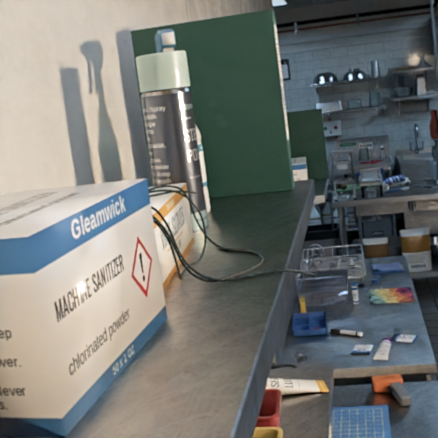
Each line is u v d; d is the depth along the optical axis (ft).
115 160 3.670
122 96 3.873
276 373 4.338
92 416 1.389
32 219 1.431
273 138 3.766
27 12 2.777
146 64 2.911
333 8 25.610
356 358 8.579
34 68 2.804
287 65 26.286
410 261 18.649
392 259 12.684
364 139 26.219
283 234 2.778
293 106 26.603
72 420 1.347
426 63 24.903
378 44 25.570
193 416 1.336
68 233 1.399
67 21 3.182
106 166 3.529
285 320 9.742
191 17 5.818
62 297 1.352
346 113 26.293
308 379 4.190
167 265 2.294
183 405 1.388
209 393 1.428
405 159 25.773
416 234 18.562
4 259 1.264
